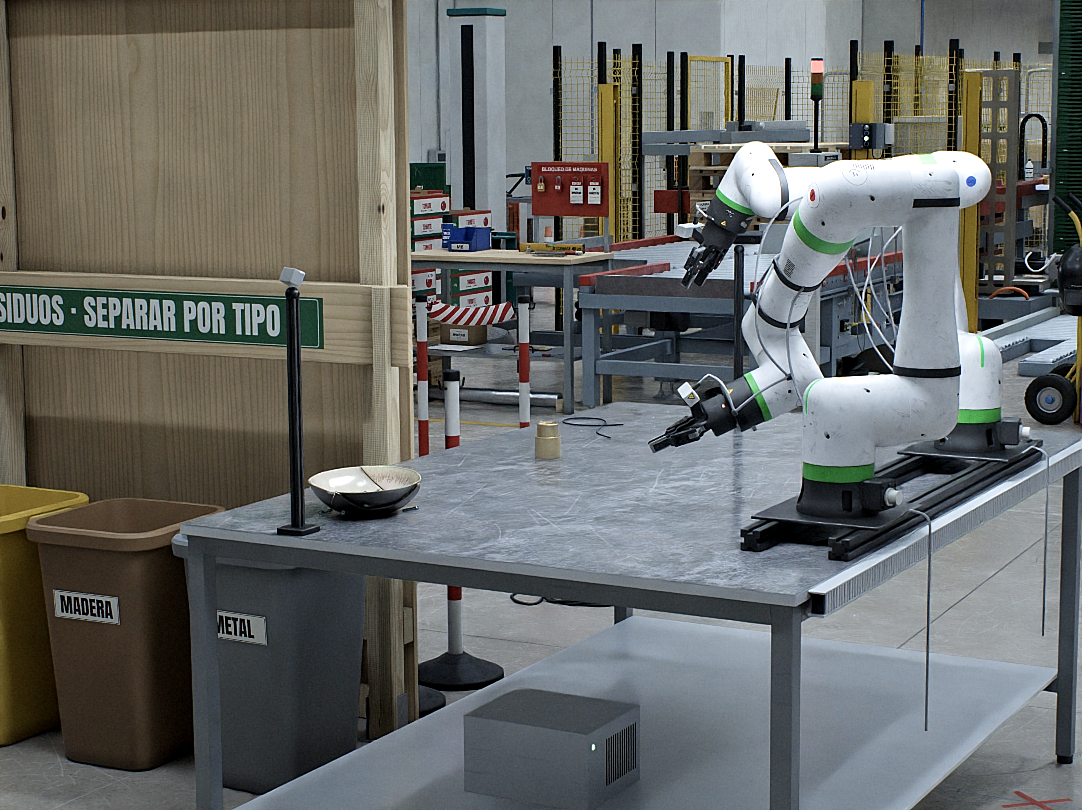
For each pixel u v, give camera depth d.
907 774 4.342
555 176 11.473
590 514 4.094
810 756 4.468
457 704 4.880
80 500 5.429
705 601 3.498
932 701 4.873
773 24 21.345
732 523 3.994
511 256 11.175
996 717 4.742
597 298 10.538
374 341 5.098
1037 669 5.143
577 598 3.621
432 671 5.877
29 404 5.901
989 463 4.407
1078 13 15.179
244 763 4.943
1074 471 5.023
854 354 11.847
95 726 5.144
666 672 5.143
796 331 4.090
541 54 21.032
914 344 3.844
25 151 5.786
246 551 3.971
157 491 5.726
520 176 19.998
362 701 5.497
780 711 3.455
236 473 5.592
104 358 5.752
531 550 3.764
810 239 3.825
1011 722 5.480
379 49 5.080
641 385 12.209
